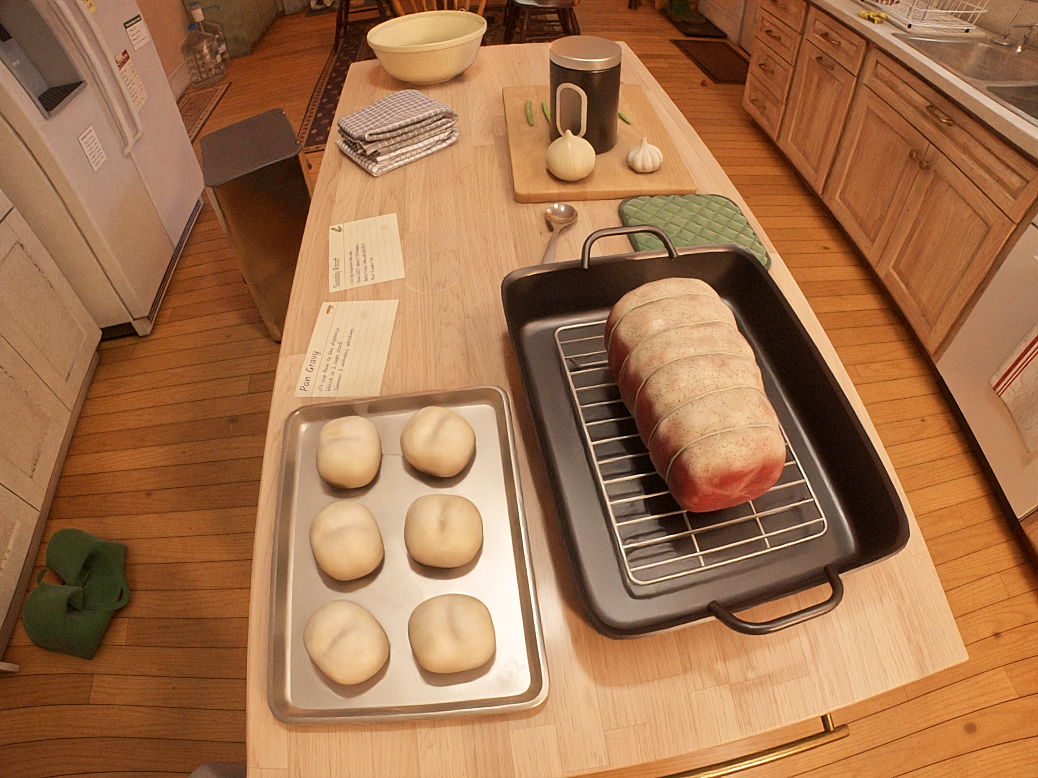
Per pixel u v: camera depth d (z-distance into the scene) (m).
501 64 1.191
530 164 0.881
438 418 0.561
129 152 1.688
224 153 1.510
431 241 0.799
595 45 0.782
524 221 0.822
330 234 0.819
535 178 0.855
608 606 0.494
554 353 0.667
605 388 0.636
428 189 0.879
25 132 1.251
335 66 3.468
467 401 0.628
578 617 0.493
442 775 0.412
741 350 0.506
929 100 1.447
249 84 3.442
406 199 0.865
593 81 0.785
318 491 0.568
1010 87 1.324
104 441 1.699
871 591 0.489
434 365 0.665
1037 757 1.073
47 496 1.535
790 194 2.443
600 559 0.520
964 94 1.280
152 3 3.021
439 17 1.156
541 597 0.504
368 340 0.690
